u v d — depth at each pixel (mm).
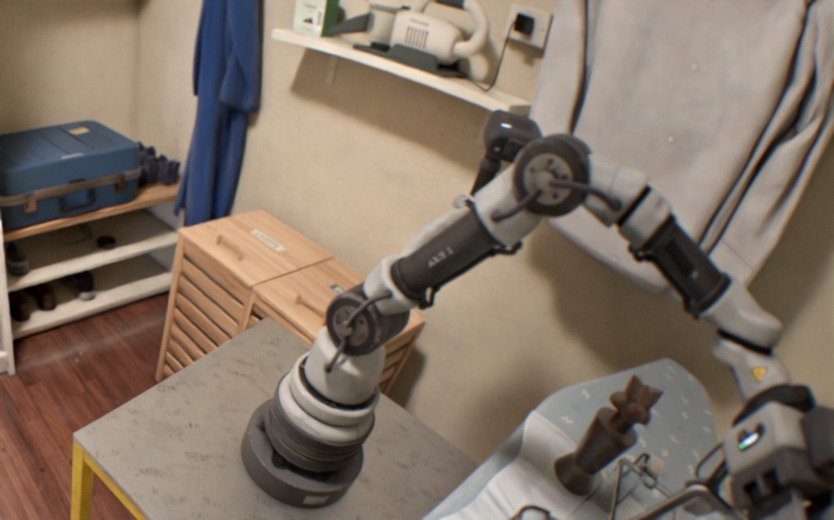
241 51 1304
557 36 519
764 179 274
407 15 817
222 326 1353
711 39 297
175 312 1560
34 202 1601
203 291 1414
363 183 1201
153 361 1869
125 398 1737
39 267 1904
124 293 2102
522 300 866
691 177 393
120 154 1641
